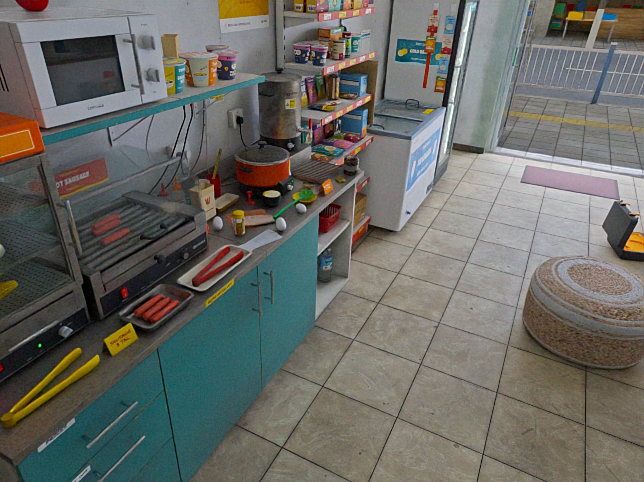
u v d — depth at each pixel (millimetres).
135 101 1446
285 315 2257
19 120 1122
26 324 1252
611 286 2568
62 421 1167
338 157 3037
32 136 1129
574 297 2500
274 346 2234
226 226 2044
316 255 2414
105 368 1306
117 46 1344
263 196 2206
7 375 1245
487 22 5030
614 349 2457
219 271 1716
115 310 1524
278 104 2428
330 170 2658
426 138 3775
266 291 2011
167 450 1648
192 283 1642
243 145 2602
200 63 1716
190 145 2217
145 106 1502
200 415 1786
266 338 2132
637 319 2391
